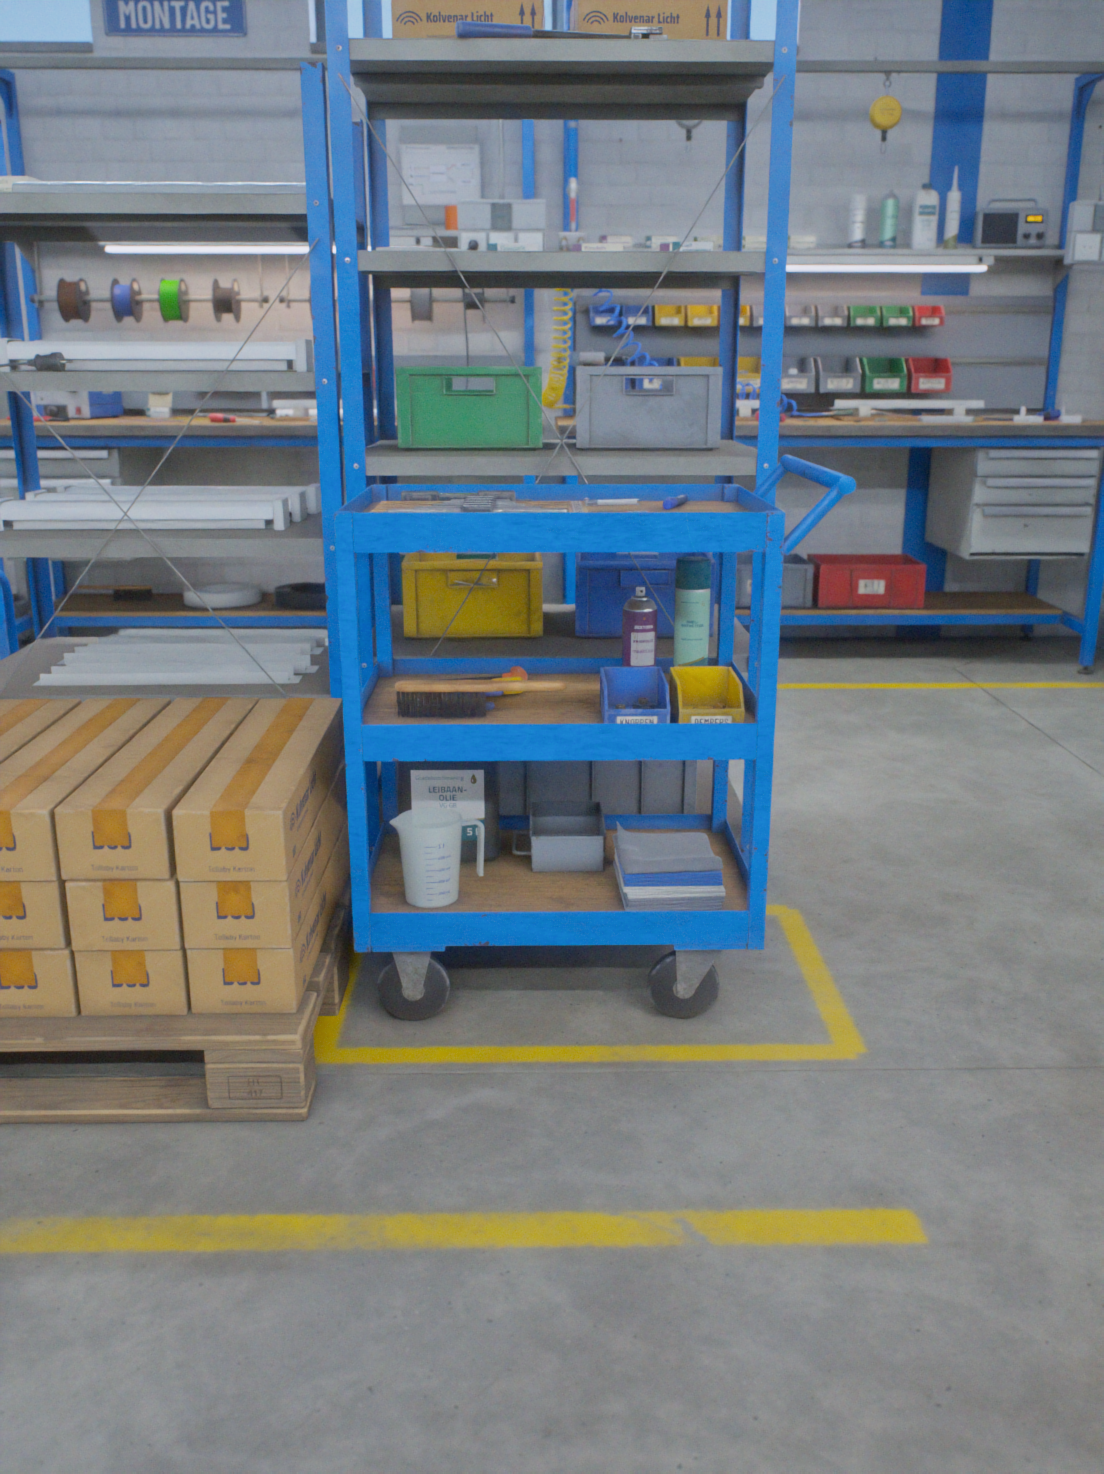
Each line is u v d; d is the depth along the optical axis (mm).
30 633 5268
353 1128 1930
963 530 4722
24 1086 2001
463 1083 2051
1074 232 4428
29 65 4323
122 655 2936
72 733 2263
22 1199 1765
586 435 2693
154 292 5002
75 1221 1720
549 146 4881
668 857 2240
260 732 2271
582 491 2411
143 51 4772
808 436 4516
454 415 2680
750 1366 1472
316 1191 1783
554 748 2050
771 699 2034
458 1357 1485
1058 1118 1957
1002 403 5094
